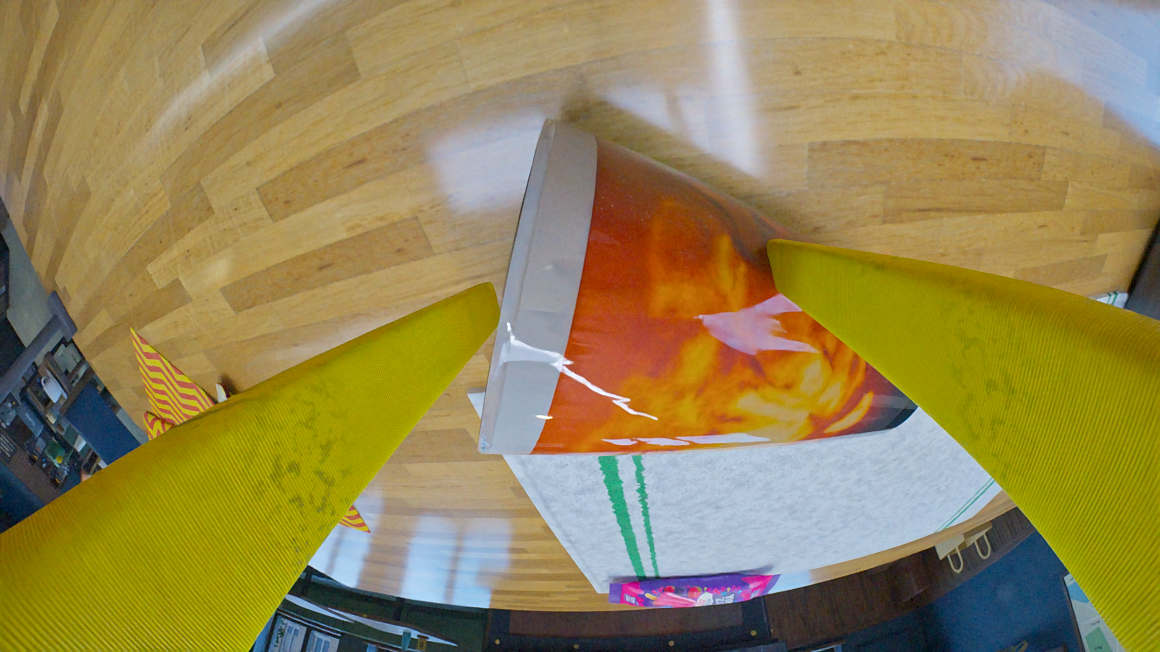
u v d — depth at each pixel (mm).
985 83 89
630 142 120
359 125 114
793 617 2059
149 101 88
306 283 156
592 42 101
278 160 119
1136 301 118
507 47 101
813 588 2172
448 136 119
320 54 96
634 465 232
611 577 392
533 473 240
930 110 102
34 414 741
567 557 358
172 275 151
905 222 131
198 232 135
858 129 111
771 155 120
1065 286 141
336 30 92
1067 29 55
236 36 84
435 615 2410
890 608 1847
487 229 141
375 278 154
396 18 93
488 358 182
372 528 348
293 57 95
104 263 140
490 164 125
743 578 375
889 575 2032
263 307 165
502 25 97
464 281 155
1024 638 699
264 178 123
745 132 116
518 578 421
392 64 102
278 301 163
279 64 96
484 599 523
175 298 161
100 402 573
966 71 89
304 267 150
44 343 138
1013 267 139
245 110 104
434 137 119
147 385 224
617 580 400
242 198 127
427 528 329
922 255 140
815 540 339
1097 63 55
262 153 116
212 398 223
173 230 133
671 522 288
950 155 111
